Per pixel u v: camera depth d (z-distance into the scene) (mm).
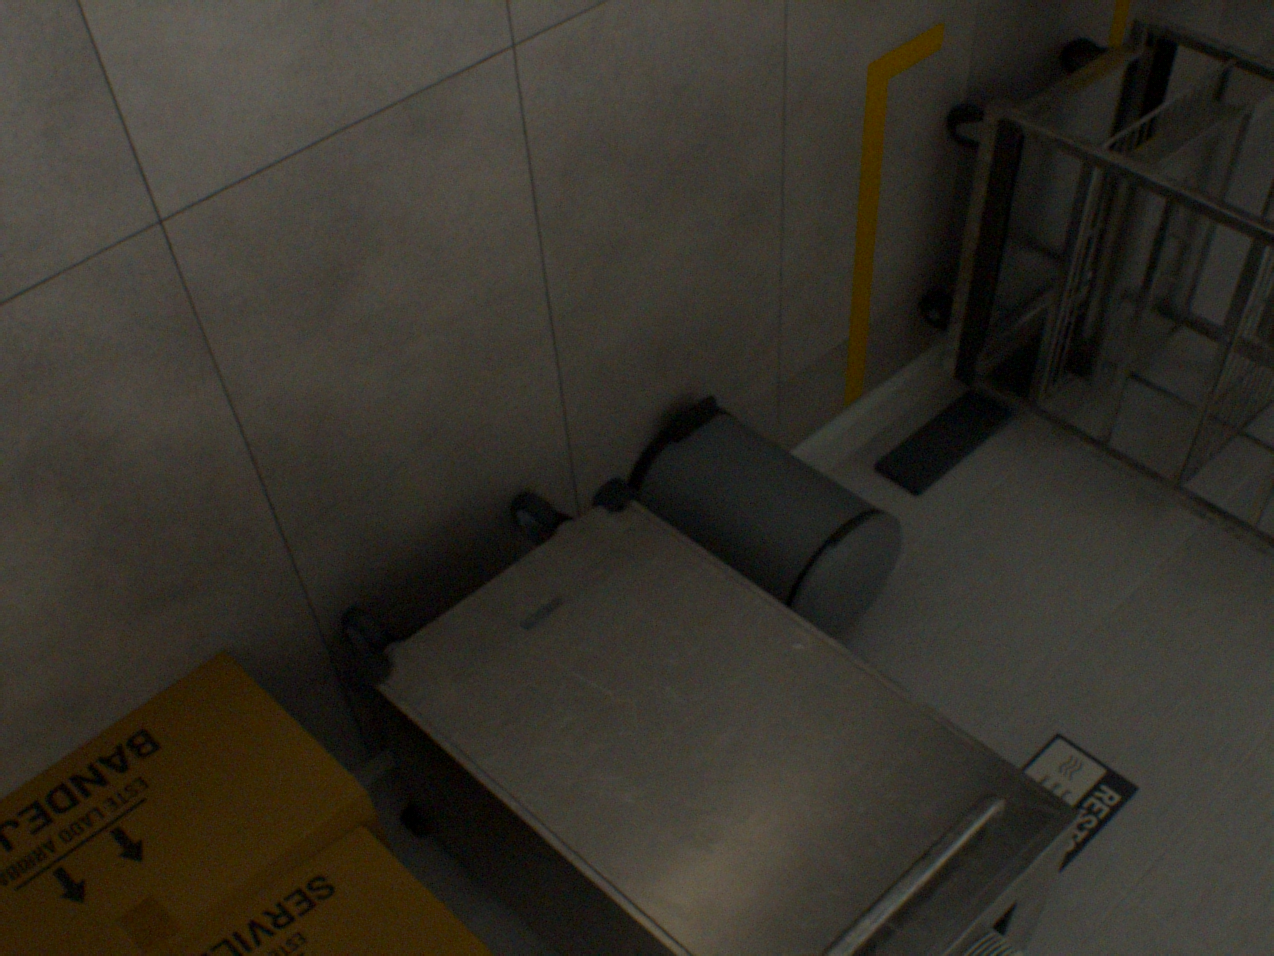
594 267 1926
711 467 2219
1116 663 2299
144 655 1723
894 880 1569
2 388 1373
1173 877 2036
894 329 2656
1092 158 2121
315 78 1434
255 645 1862
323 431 1731
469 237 1724
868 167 2275
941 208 2525
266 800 1666
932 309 2640
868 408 2719
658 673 1775
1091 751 2189
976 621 2370
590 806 1650
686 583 1871
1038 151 2357
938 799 1636
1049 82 2551
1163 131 2249
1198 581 2407
